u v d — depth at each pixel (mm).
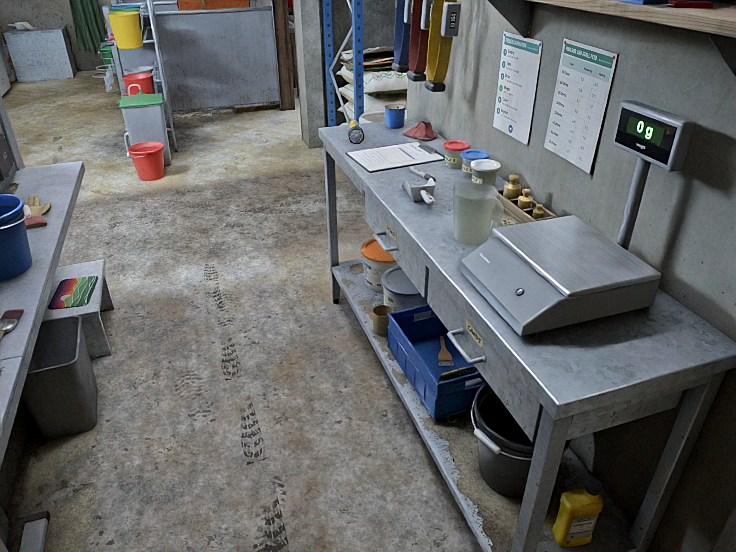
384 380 2315
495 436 1437
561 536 1419
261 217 3658
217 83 5527
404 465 1942
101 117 5753
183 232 3483
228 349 2495
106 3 7511
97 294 2410
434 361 2060
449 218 1607
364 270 2496
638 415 1175
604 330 1149
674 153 1072
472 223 1578
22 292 1619
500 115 1808
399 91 4047
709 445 1223
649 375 1030
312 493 1846
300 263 3143
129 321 2680
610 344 1110
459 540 1697
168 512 1785
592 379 1023
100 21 7566
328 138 2245
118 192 4038
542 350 1096
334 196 2494
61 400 1965
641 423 1424
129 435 2064
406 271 1662
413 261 1592
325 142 2287
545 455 1069
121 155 4730
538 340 1123
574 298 1107
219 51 5387
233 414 2155
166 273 3060
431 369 2023
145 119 4246
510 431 1684
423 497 1830
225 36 5337
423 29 1970
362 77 3836
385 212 1699
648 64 1206
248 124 5467
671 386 1086
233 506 1804
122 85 5248
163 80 4471
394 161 1997
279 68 5653
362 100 3918
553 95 1539
